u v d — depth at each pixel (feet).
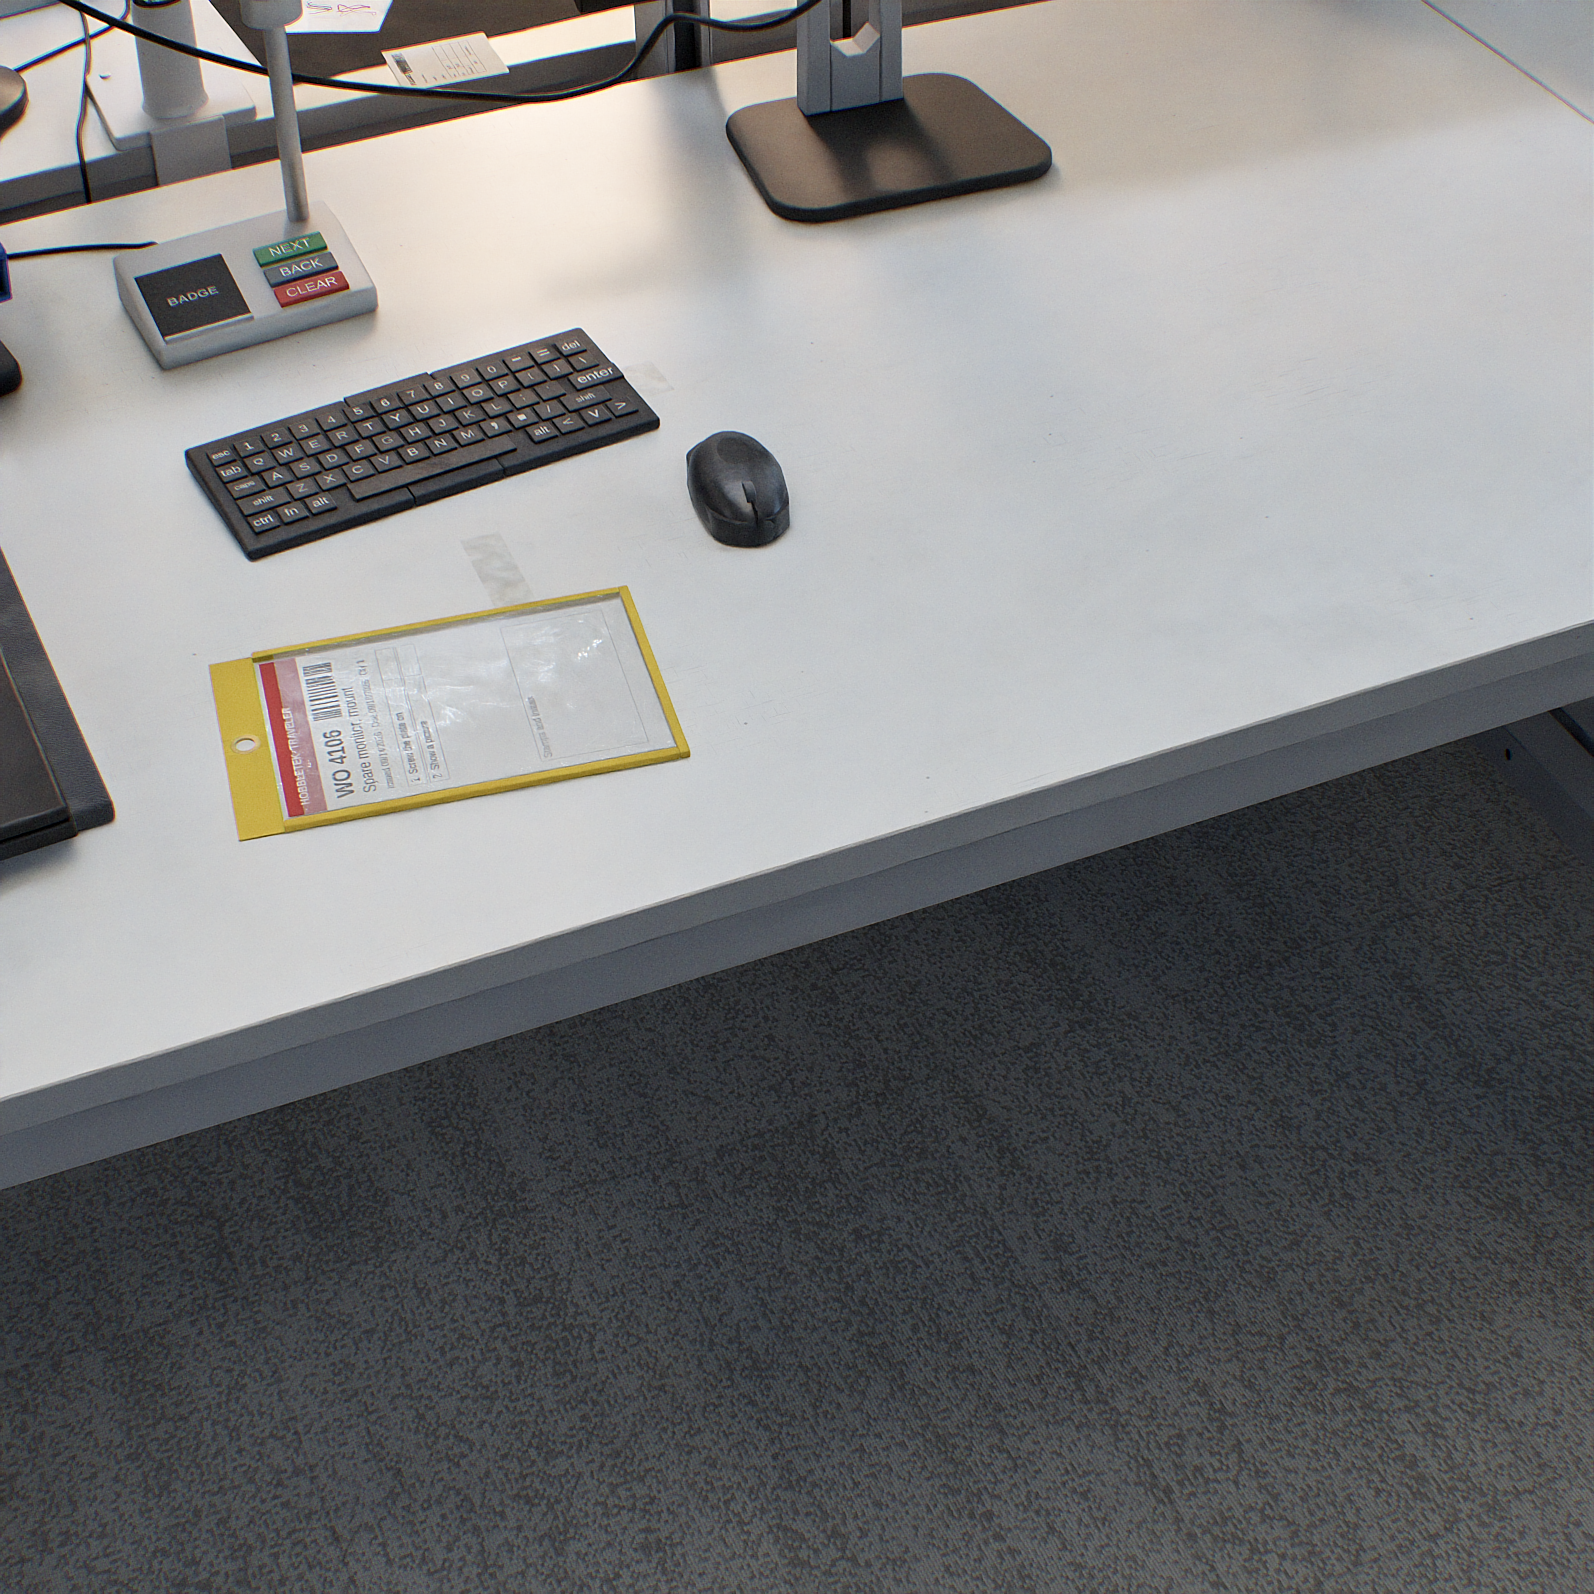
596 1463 6.999
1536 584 5.342
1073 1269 7.464
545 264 6.310
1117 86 6.971
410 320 6.135
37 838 4.722
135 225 6.510
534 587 5.369
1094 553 5.429
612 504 5.576
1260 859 8.696
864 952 8.408
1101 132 6.775
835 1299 7.400
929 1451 7.016
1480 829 8.787
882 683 5.129
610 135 6.792
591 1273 7.477
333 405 5.776
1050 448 5.708
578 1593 6.698
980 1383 7.178
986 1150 7.797
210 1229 7.599
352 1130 7.880
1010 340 6.030
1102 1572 6.722
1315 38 7.196
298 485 5.564
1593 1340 7.225
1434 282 6.219
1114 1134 7.834
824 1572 6.739
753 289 6.208
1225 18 7.287
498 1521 6.862
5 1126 4.398
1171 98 6.919
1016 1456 6.998
